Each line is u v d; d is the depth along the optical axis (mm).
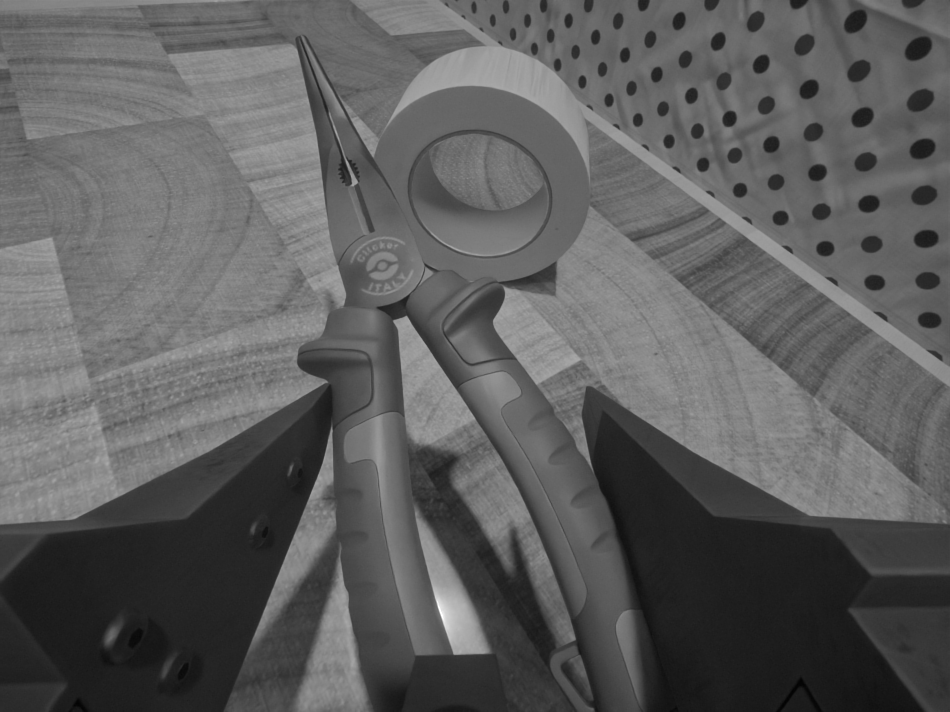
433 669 51
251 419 218
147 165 318
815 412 273
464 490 212
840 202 331
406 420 229
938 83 269
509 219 296
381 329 125
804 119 330
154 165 319
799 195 351
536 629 182
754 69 343
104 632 56
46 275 250
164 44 425
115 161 315
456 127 217
